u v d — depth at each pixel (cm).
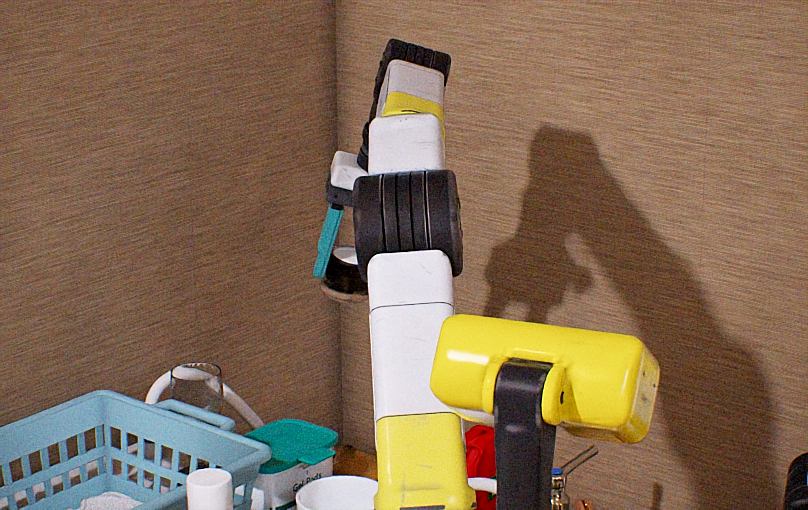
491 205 244.5
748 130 215.6
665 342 231.1
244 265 249.5
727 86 216.1
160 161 232.8
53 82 215.8
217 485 171.9
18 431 203.0
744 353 223.6
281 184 252.4
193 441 203.9
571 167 234.3
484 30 238.1
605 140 229.7
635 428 122.6
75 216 222.9
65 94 217.7
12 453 202.4
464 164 245.9
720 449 229.4
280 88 248.4
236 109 242.3
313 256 260.8
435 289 161.1
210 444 202.2
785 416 221.8
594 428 122.0
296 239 257.1
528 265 242.8
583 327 239.2
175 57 231.4
